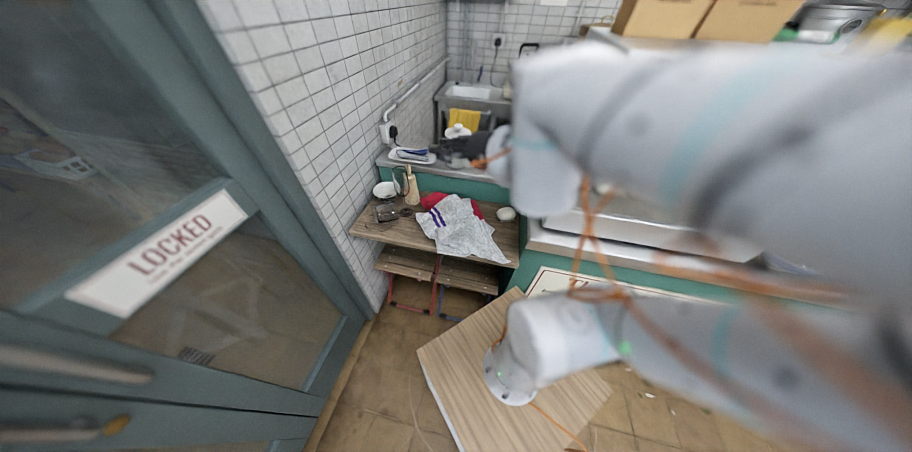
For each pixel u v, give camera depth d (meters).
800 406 0.147
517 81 0.258
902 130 0.078
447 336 0.707
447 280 1.082
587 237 0.705
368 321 1.364
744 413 0.180
